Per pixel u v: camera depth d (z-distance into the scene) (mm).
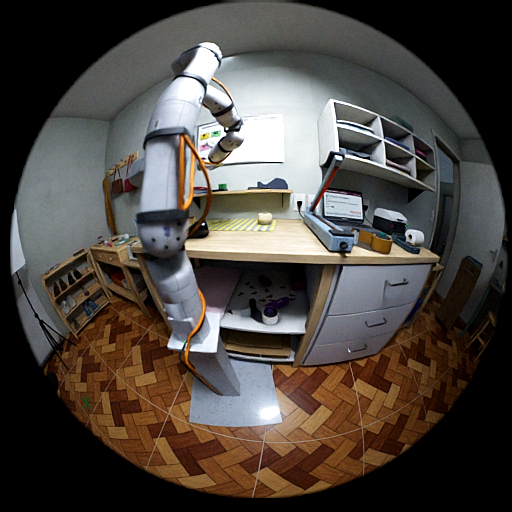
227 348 741
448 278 733
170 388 506
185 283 241
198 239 562
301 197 906
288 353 704
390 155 554
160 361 683
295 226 753
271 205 963
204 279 972
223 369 357
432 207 670
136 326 923
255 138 781
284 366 763
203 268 1123
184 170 170
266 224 753
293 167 843
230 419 388
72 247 648
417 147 406
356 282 429
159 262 235
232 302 784
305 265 946
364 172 718
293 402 499
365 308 469
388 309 462
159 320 1072
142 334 864
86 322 607
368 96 450
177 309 240
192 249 458
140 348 724
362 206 801
